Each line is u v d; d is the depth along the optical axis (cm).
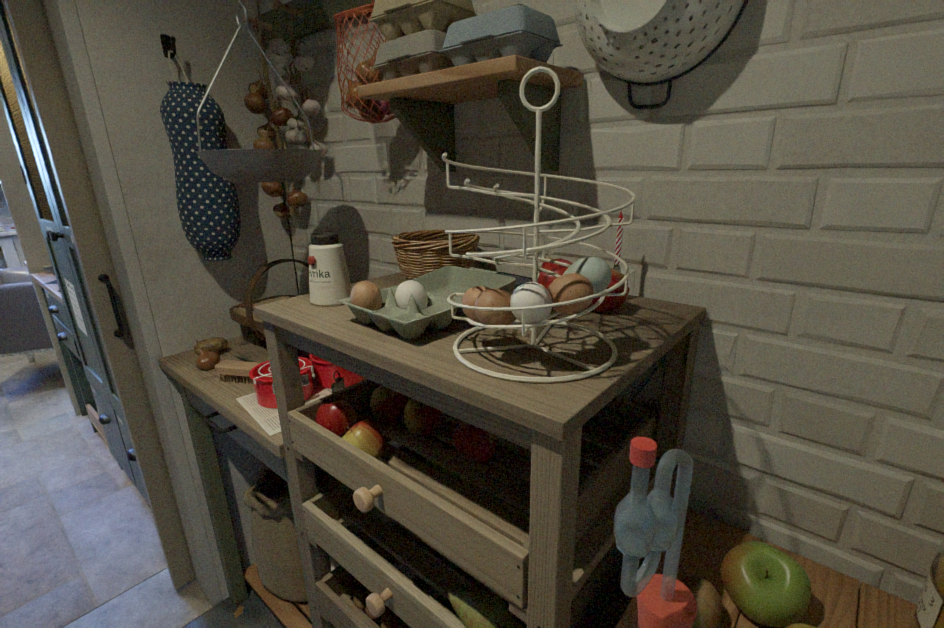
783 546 72.7
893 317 57.3
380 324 61.8
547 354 54.4
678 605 26.1
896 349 58.2
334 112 118.8
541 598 49.0
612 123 74.0
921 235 54.2
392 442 139.4
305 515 85.6
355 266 129.1
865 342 59.7
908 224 54.3
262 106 123.1
